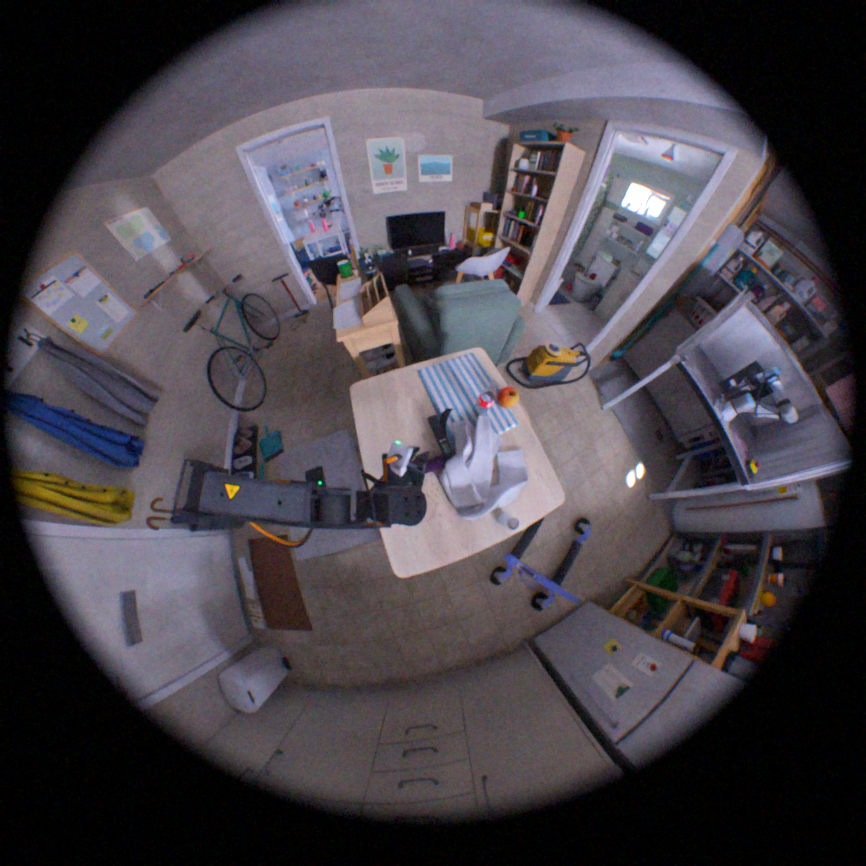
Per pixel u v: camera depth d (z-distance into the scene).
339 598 0.771
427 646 0.623
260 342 1.945
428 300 1.346
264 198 0.915
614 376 1.591
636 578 0.649
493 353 1.266
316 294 2.419
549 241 1.324
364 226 1.614
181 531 0.494
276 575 0.785
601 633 0.372
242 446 1.153
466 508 0.455
